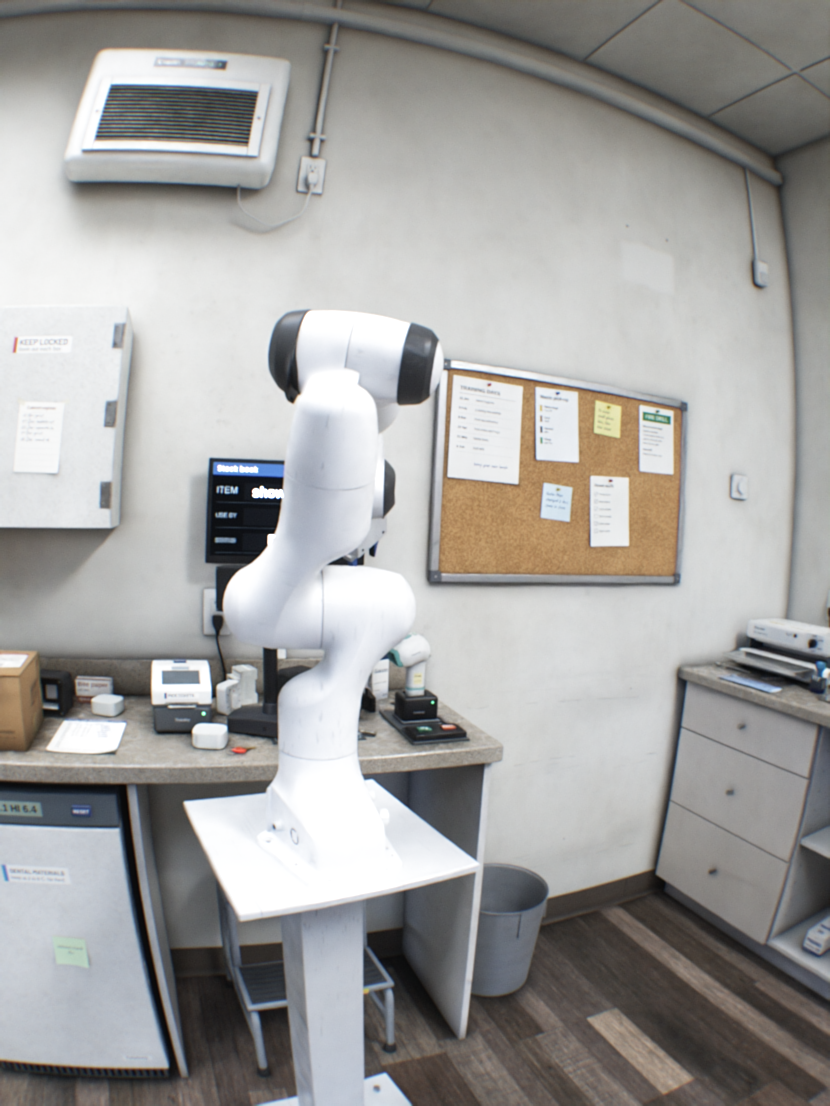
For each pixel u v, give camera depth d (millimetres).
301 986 896
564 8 1561
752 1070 1260
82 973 1116
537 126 1842
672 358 2105
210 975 1701
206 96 1330
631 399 2036
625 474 2051
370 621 861
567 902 2169
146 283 1492
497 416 1868
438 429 1800
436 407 1808
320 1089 912
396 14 1621
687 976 1754
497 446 1876
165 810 1639
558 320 1930
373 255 1703
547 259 1898
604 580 2047
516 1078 1355
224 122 1352
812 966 1538
